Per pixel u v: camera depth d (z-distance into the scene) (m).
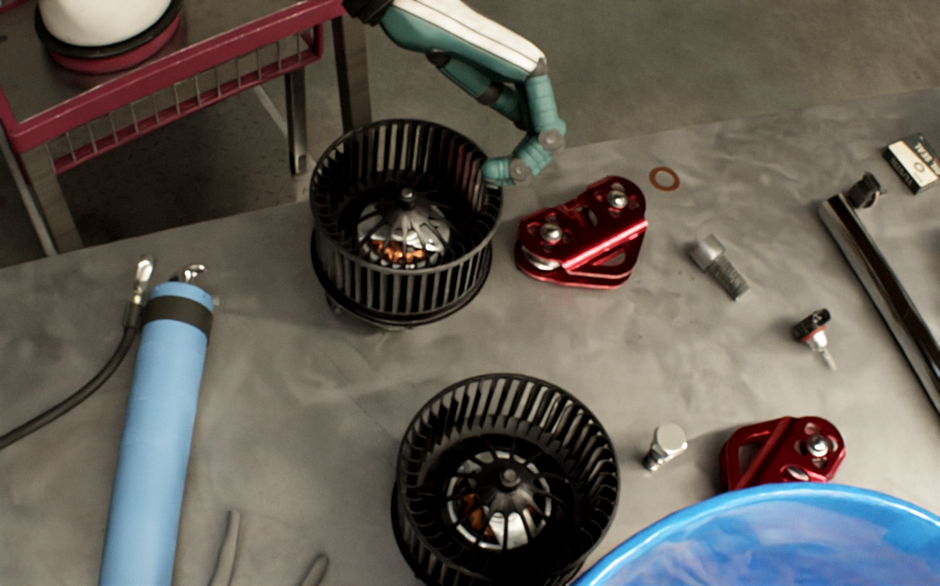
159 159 1.803
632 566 0.416
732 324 0.894
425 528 0.614
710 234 0.909
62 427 0.772
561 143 0.629
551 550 0.688
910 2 2.590
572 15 2.350
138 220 1.725
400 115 2.117
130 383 0.801
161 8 0.969
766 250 0.945
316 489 0.771
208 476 0.766
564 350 0.862
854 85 2.346
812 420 0.802
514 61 0.588
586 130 2.149
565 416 0.682
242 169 1.809
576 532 0.685
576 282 0.882
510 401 0.830
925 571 0.431
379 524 0.761
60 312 0.828
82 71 0.974
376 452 0.793
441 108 2.139
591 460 0.669
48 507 0.733
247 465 0.775
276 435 0.792
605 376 0.852
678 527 0.397
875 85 2.359
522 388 0.685
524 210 0.939
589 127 2.155
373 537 0.755
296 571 0.733
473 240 0.746
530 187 0.954
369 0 0.575
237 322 0.843
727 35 2.381
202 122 1.860
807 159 1.018
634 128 2.169
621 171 0.978
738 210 0.968
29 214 1.711
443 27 0.579
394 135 2.085
